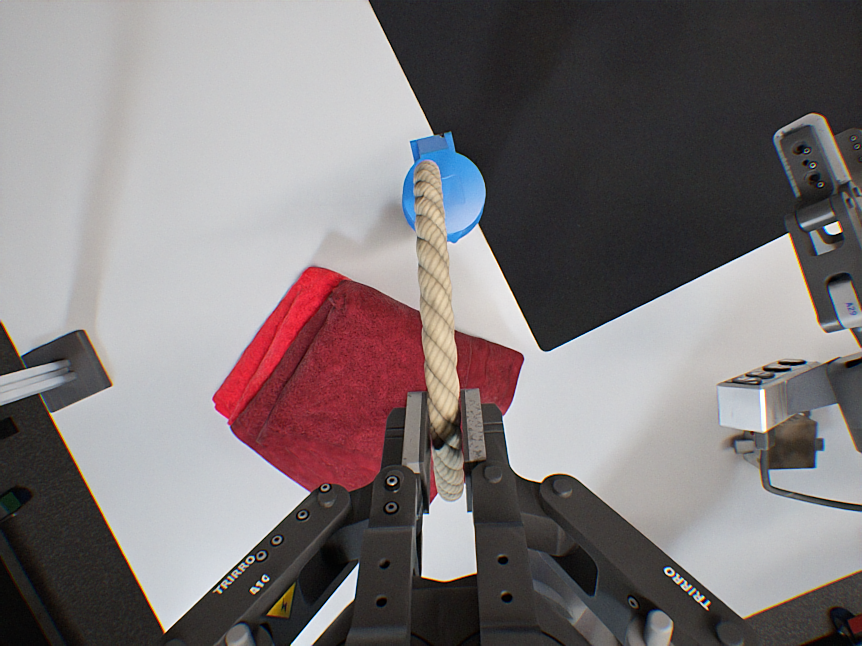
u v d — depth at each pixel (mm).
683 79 483
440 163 342
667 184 492
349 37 482
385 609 114
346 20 481
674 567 123
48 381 466
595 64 482
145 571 531
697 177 491
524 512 146
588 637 367
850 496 523
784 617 1408
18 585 1231
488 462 156
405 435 170
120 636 1416
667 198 493
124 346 510
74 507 1382
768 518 525
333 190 495
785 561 529
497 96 484
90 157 493
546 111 486
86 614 1410
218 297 505
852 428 276
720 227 495
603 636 358
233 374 499
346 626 118
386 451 170
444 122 487
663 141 488
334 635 116
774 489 317
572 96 484
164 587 533
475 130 487
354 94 487
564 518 137
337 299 439
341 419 453
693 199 493
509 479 150
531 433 517
